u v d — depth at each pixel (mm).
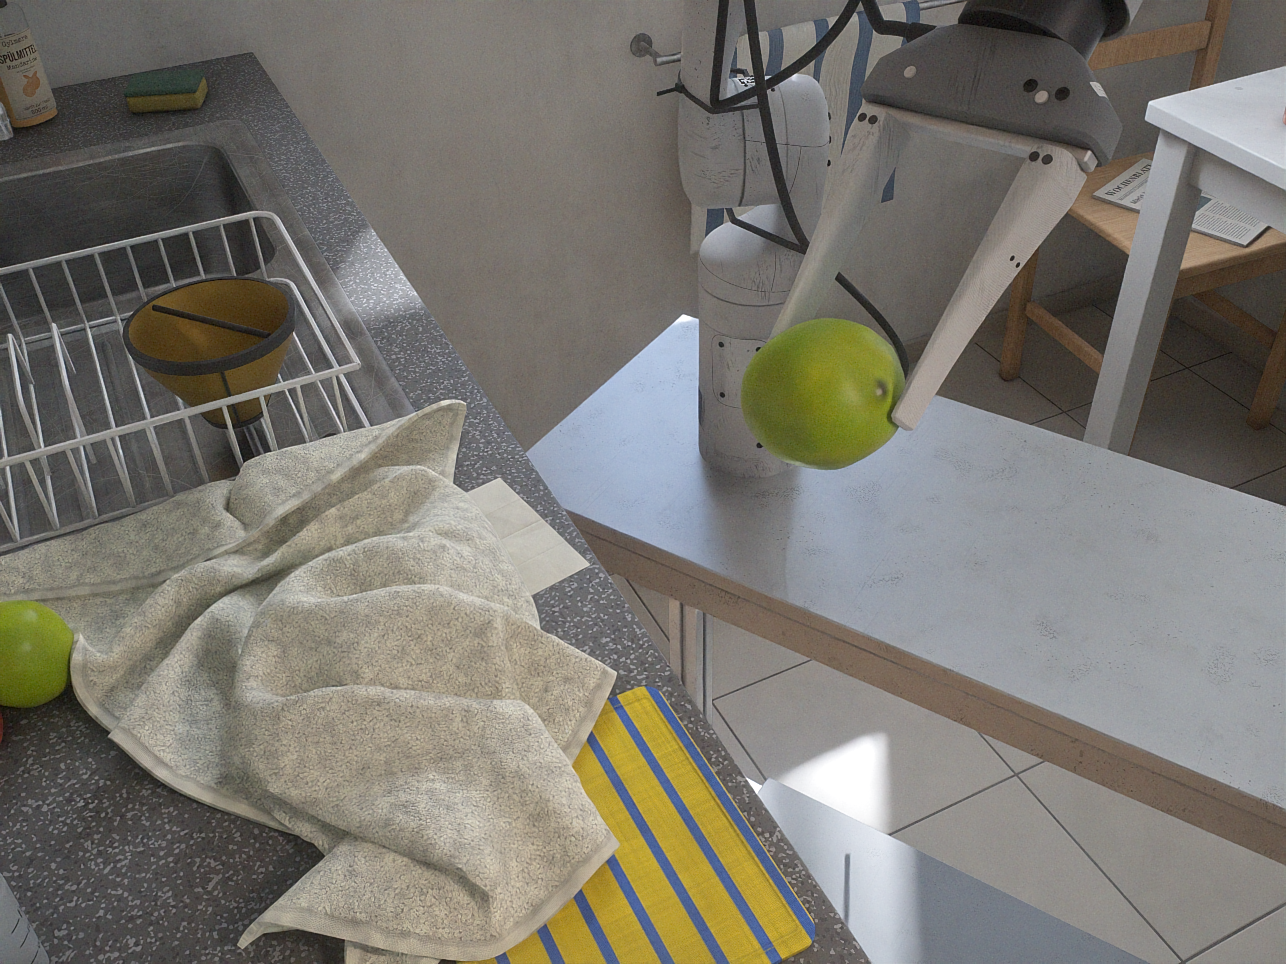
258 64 1657
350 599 761
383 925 648
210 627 809
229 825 726
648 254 2197
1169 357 2660
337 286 1195
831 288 2447
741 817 719
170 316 1005
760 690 1965
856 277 2460
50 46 1582
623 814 722
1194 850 1725
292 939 669
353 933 647
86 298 1507
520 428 2290
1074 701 863
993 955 1344
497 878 662
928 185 2408
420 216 1953
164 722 763
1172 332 2735
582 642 833
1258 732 839
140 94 1521
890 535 999
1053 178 493
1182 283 2107
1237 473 2355
